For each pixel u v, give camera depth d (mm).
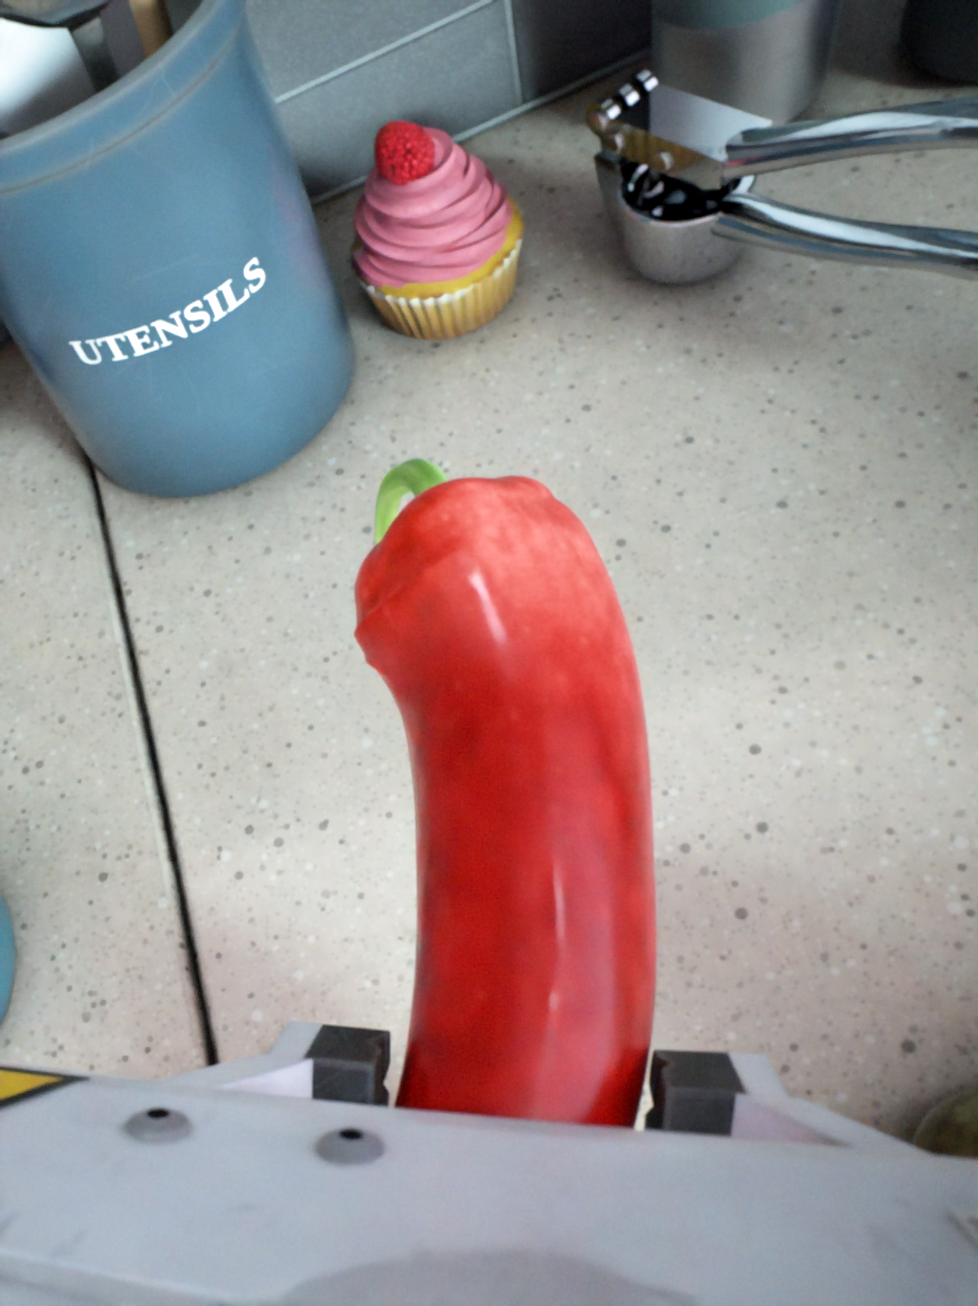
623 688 143
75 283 324
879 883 251
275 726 352
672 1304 67
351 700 344
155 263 316
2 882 373
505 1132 94
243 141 302
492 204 358
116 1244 80
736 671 291
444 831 145
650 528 322
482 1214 81
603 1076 126
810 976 250
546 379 363
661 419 336
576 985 128
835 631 282
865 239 287
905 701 266
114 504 428
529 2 389
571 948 130
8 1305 77
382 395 393
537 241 392
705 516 315
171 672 380
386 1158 91
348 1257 76
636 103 330
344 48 399
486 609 142
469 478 150
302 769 341
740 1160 84
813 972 250
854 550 289
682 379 338
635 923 133
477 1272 73
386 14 389
